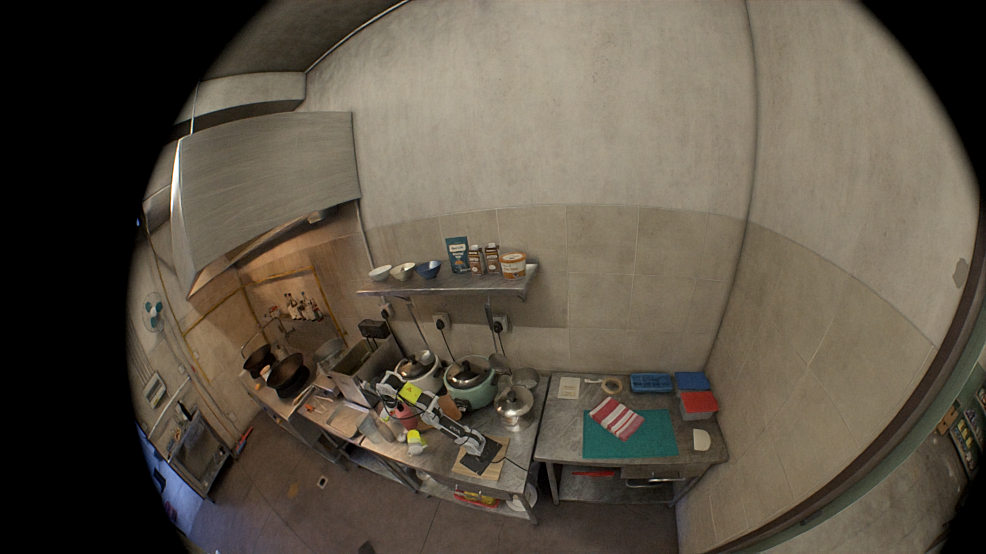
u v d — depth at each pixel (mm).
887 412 218
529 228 1023
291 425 1033
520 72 658
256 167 340
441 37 537
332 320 1502
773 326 721
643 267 1057
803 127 397
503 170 898
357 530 1108
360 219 1034
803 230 533
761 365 782
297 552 706
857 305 343
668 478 970
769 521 517
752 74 499
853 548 546
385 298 1325
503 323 1262
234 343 1437
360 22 348
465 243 998
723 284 1039
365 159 864
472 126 795
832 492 318
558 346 1356
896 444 207
